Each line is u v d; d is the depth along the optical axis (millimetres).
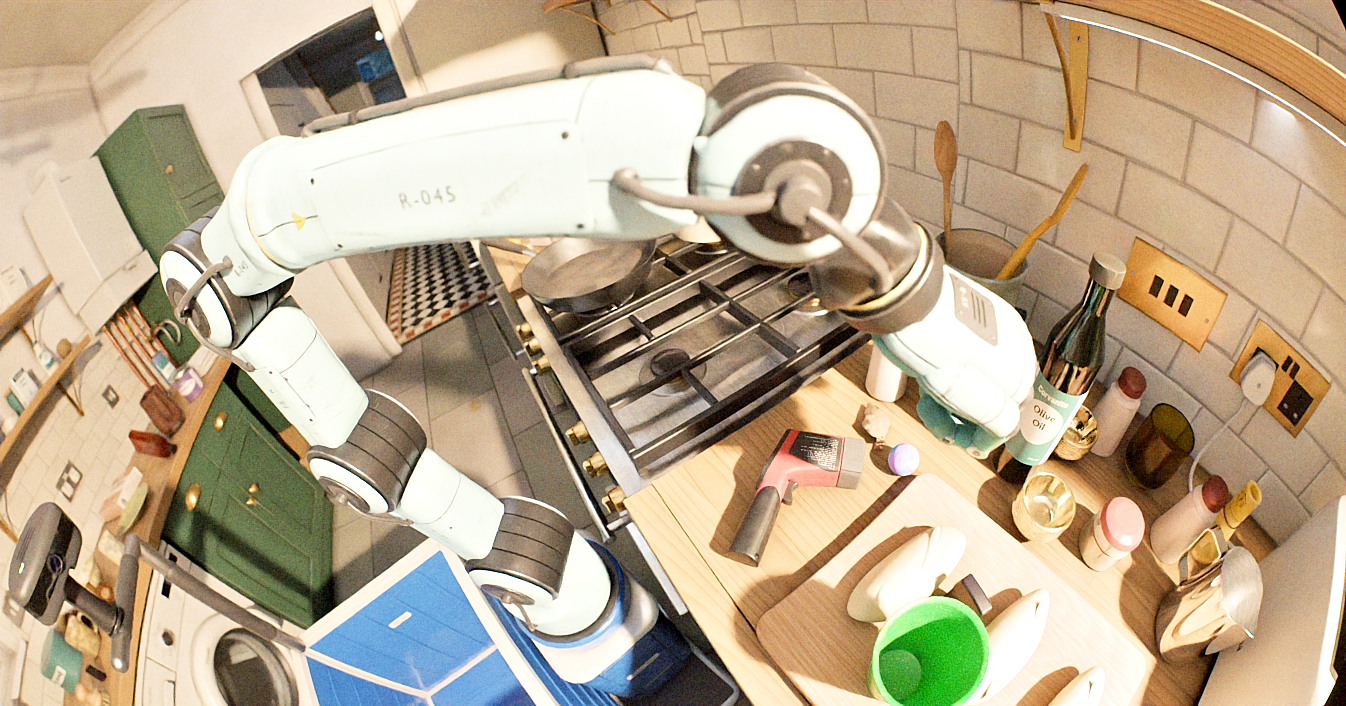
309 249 205
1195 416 230
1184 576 149
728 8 707
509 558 470
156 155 1021
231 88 1383
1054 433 288
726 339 621
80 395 740
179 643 522
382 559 1499
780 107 129
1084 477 315
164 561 368
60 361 654
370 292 3054
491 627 603
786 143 132
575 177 163
